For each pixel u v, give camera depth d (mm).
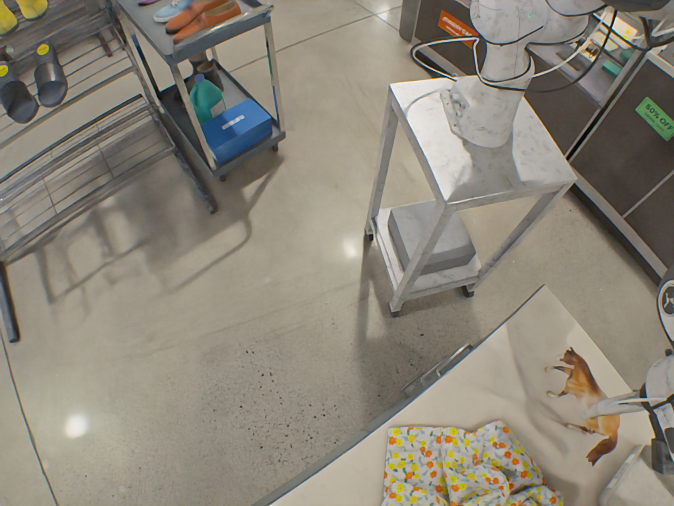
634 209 1544
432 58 2191
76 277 1668
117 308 1604
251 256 1720
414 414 638
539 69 1613
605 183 1630
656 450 368
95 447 1334
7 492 1221
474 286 1523
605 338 1536
